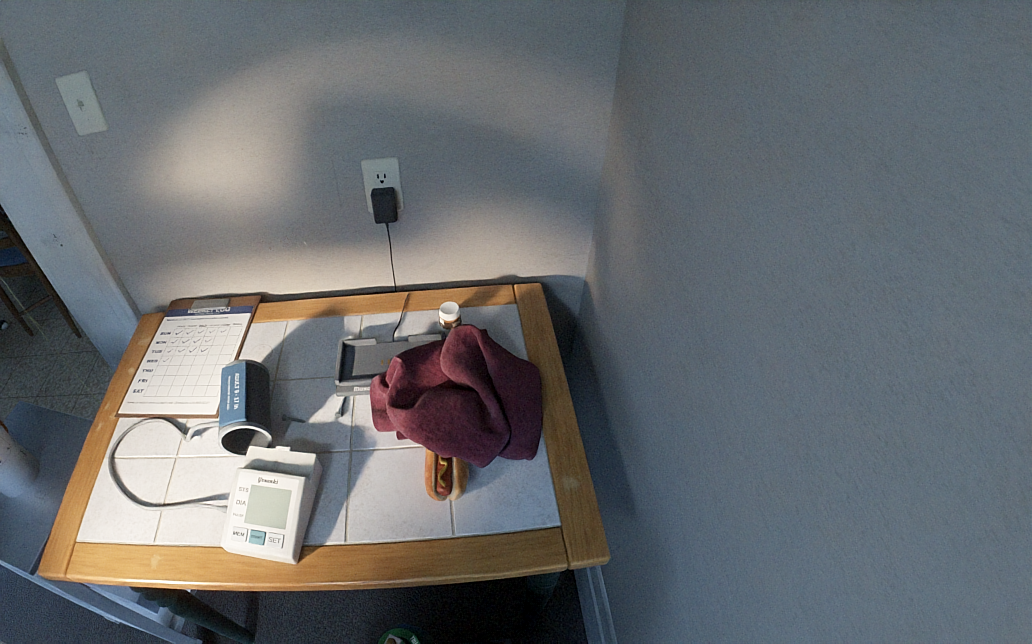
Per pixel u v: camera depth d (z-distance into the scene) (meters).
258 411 0.733
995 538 0.213
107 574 0.587
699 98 0.540
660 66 0.629
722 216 0.527
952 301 0.248
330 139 0.820
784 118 0.395
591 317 1.103
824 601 0.367
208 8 0.622
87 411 1.632
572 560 0.660
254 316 0.977
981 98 0.207
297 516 0.646
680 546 0.681
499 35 0.731
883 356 0.311
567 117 0.850
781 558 0.436
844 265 0.346
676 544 0.695
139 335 0.928
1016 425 0.205
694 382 0.628
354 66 0.735
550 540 0.681
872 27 0.276
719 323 0.555
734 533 0.530
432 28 0.710
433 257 1.039
